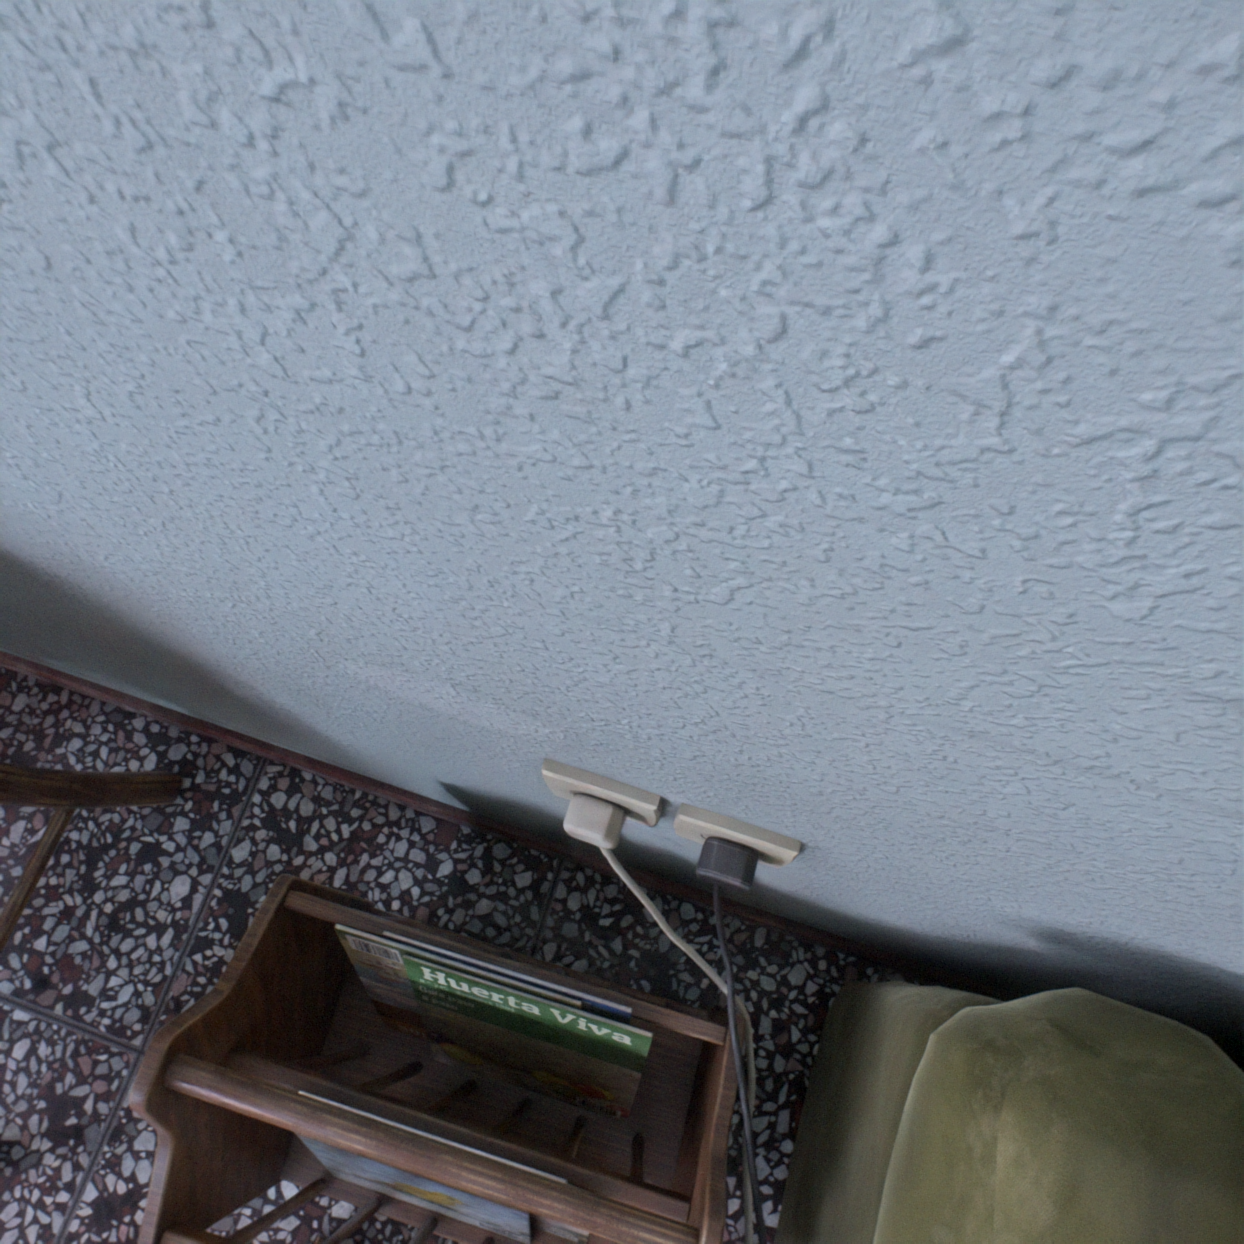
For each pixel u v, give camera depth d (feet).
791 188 0.386
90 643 2.511
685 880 3.161
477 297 0.526
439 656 1.344
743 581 0.766
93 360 0.776
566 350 0.546
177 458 0.932
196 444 0.879
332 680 1.813
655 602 0.873
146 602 1.699
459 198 0.456
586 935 3.448
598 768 1.753
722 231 0.421
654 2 0.330
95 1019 3.358
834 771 1.225
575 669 1.174
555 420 0.625
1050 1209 1.381
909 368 0.465
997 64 0.311
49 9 0.427
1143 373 0.417
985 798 1.116
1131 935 1.595
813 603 0.761
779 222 0.405
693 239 0.431
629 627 0.961
